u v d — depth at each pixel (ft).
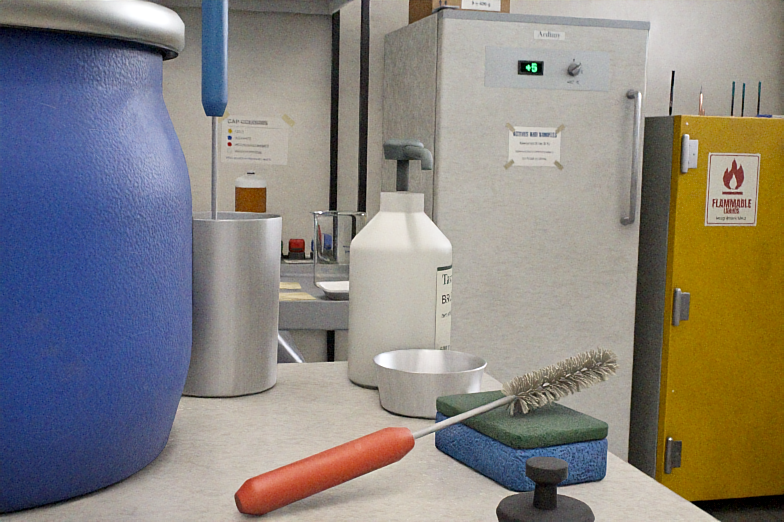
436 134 8.806
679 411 9.678
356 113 10.655
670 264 9.540
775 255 9.757
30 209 1.528
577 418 1.887
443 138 8.724
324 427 2.168
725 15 11.616
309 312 4.564
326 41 10.492
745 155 9.552
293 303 4.548
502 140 8.862
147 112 1.760
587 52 8.972
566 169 9.045
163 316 1.764
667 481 9.730
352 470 1.692
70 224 1.570
